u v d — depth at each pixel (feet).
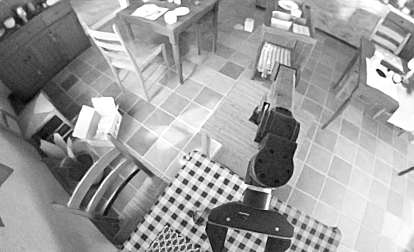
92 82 7.095
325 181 4.916
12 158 3.256
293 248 2.127
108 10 10.557
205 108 6.304
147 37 8.526
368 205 4.408
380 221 4.107
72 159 3.850
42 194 3.257
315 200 4.653
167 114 6.197
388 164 5.021
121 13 5.332
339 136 5.651
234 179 2.655
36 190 3.163
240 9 9.870
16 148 3.857
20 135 3.908
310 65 7.405
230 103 3.201
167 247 2.188
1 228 1.525
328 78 7.038
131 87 6.855
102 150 5.541
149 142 5.682
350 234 4.054
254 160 0.829
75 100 6.642
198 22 6.491
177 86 6.824
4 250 1.310
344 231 4.120
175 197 2.543
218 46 7.996
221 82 6.876
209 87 6.771
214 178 2.683
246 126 2.969
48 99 5.331
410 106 3.304
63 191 4.411
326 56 7.775
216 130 2.942
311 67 7.341
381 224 4.056
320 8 7.673
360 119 5.982
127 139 5.745
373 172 4.925
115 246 3.871
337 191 4.729
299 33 4.646
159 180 3.640
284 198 4.744
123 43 4.251
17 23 5.278
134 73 7.241
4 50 4.832
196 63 7.429
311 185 4.883
